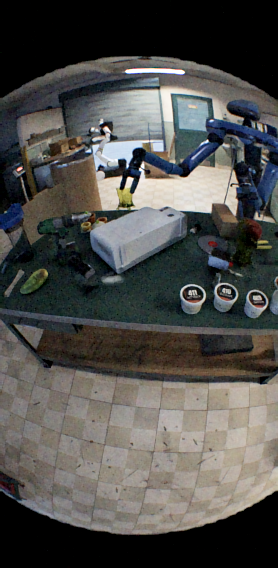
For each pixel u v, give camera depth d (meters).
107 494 0.805
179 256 0.908
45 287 0.857
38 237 1.107
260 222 1.077
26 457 0.951
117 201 3.042
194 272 0.841
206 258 0.890
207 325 0.684
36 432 1.113
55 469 0.922
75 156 2.205
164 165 1.018
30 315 0.791
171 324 0.700
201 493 0.748
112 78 2.346
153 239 0.846
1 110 1.873
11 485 0.588
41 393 1.321
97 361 1.273
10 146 3.701
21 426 1.129
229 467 0.861
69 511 0.601
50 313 0.767
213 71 1.248
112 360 1.272
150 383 1.349
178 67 1.700
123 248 0.770
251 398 1.174
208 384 1.298
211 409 1.180
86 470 0.943
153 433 1.121
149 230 0.811
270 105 1.813
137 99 2.918
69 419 1.199
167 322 0.706
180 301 0.756
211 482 0.805
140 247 0.828
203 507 0.624
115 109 3.187
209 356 1.230
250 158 1.054
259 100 1.891
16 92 1.169
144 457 1.011
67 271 0.907
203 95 2.553
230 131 0.889
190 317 0.710
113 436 1.120
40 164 2.906
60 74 1.339
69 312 0.763
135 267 0.884
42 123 2.700
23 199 3.521
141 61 1.344
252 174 1.134
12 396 1.288
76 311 0.764
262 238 0.972
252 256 0.884
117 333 1.392
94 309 0.764
